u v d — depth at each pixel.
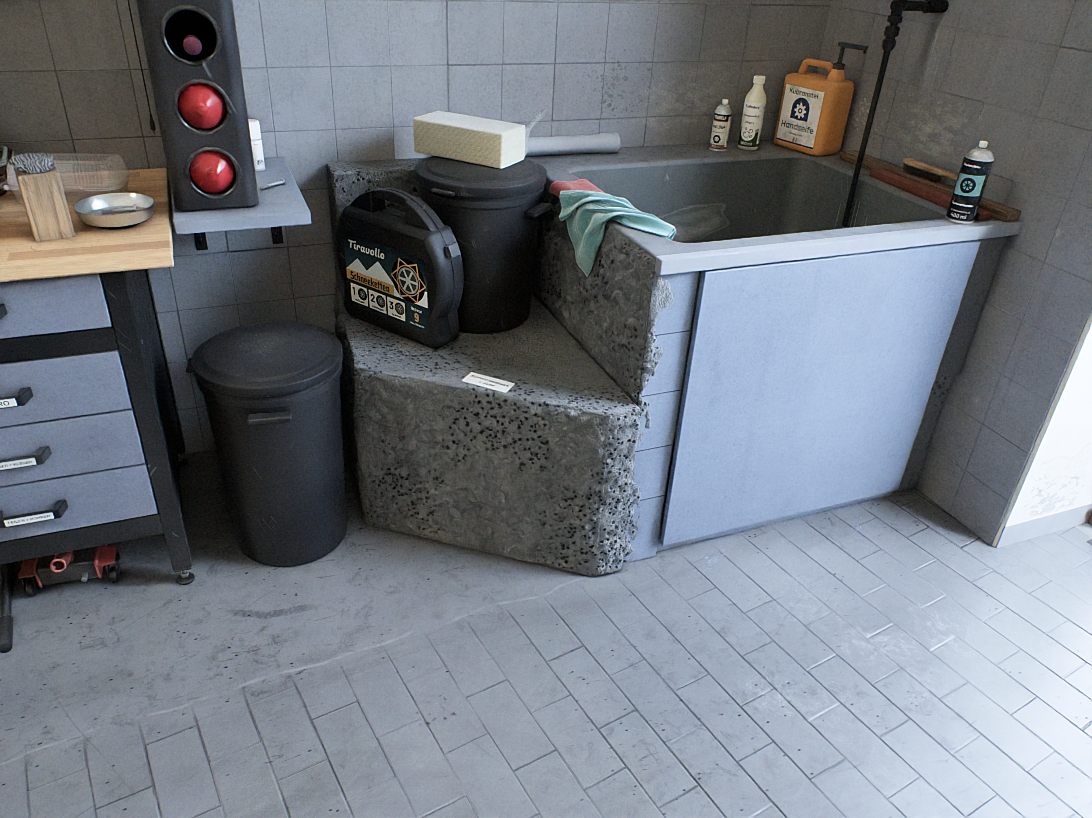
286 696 1.730
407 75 2.152
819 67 2.582
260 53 2.002
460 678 1.791
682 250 1.736
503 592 2.022
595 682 1.800
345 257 2.103
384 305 2.087
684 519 2.099
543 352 2.073
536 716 1.717
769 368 1.944
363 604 1.965
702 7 2.356
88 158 1.978
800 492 2.219
